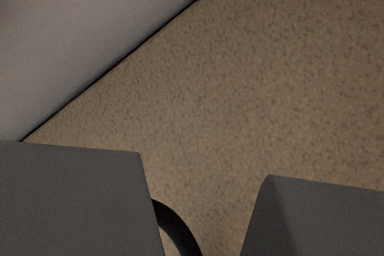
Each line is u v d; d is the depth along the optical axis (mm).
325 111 251
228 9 271
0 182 68
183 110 296
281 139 266
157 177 314
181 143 300
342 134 248
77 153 75
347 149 248
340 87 245
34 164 72
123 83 318
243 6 266
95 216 65
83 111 340
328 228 71
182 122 298
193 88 290
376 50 234
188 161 300
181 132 299
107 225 65
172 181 308
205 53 283
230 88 277
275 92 264
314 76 251
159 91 304
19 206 65
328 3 243
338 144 250
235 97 277
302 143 260
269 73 264
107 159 75
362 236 70
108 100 326
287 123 263
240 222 286
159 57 300
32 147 75
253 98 271
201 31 282
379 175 241
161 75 301
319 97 251
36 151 74
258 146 273
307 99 255
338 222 72
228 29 273
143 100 311
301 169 262
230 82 277
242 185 282
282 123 264
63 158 74
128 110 319
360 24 236
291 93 259
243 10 267
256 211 82
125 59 315
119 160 75
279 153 267
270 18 259
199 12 281
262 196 81
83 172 72
